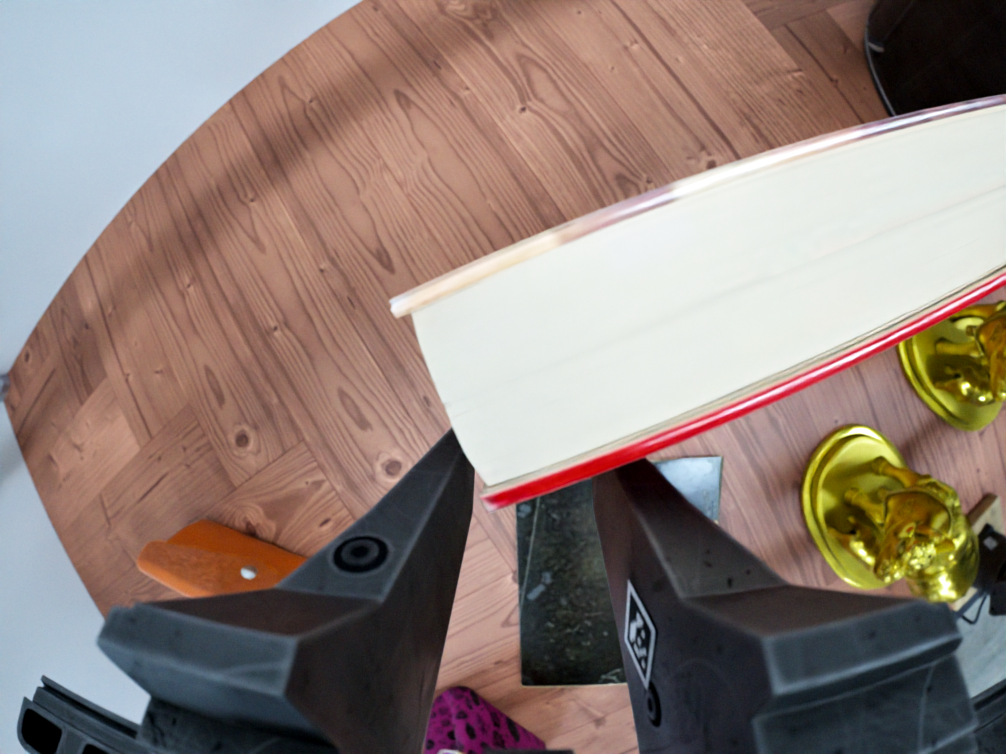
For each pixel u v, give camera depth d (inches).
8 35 5.77
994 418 13.37
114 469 17.30
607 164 14.39
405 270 15.29
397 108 14.85
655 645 2.73
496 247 14.96
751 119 13.70
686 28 13.58
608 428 3.24
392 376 15.62
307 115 15.16
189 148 15.72
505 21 14.21
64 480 17.84
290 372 15.97
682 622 2.31
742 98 13.66
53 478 17.96
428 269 15.22
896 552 9.51
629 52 13.91
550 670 15.82
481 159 14.76
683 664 2.28
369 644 2.27
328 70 14.95
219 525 16.43
